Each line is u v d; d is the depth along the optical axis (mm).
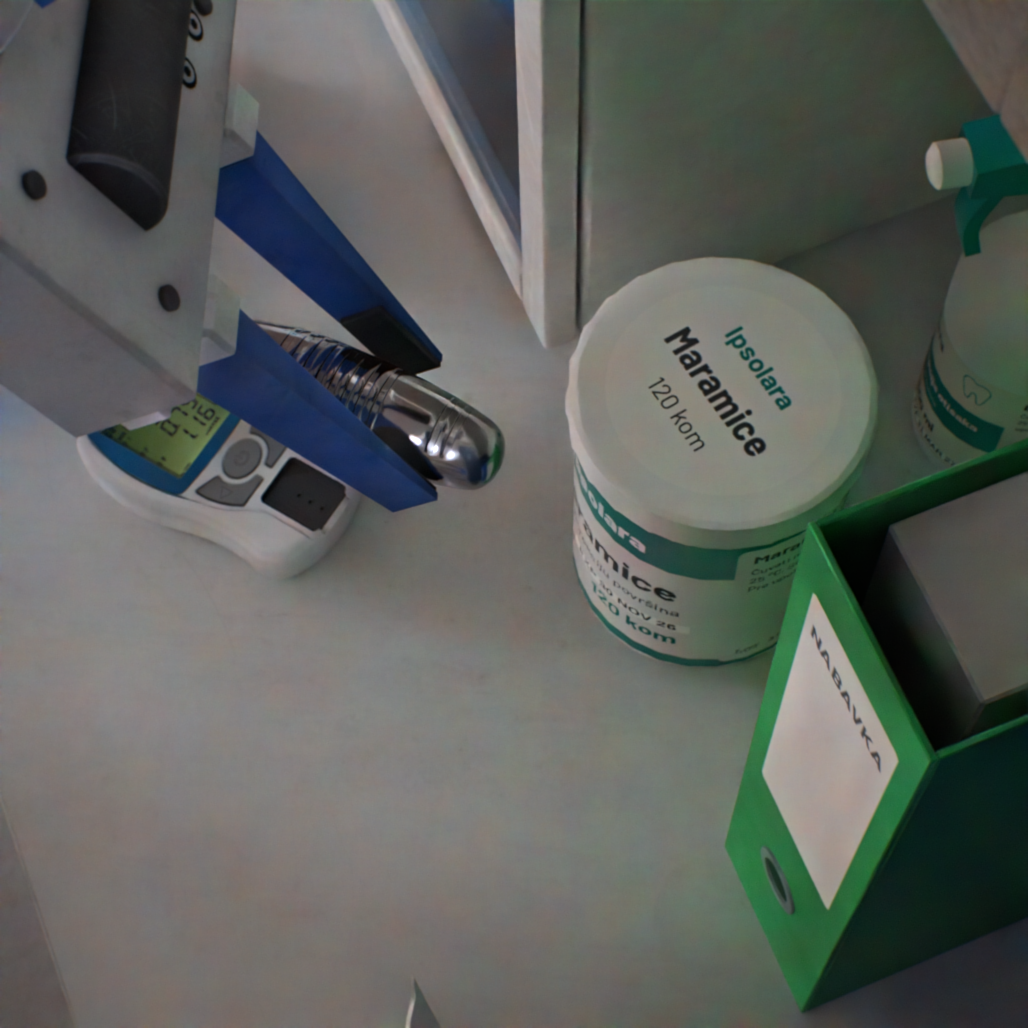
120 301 440
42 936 1761
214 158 487
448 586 910
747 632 856
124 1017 834
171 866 860
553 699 887
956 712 584
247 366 498
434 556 916
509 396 949
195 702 890
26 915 1769
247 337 495
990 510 585
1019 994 830
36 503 932
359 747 880
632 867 855
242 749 880
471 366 956
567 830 862
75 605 910
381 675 893
